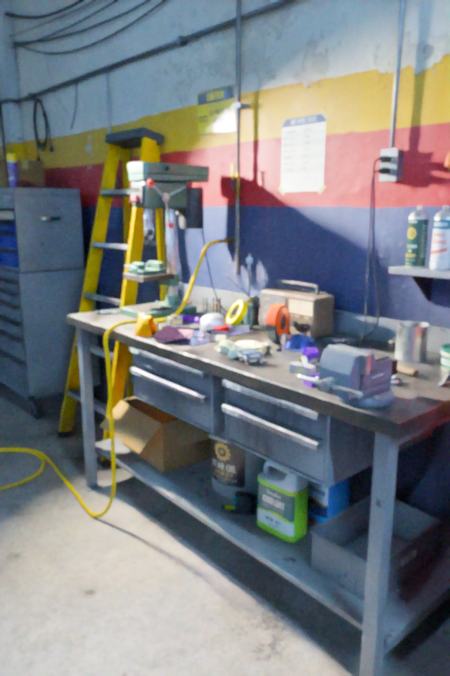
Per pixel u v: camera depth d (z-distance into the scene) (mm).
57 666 1748
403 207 2020
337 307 2316
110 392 2383
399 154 1967
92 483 2823
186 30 2773
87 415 2734
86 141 3696
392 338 2094
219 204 2781
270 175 2490
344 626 1910
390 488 1435
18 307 3565
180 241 3075
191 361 1937
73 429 3587
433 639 1856
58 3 3696
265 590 2086
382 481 1427
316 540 1825
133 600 2034
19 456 3202
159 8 2907
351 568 1727
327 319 2160
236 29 2434
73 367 3389
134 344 2216
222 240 2574
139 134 2945
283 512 1993
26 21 4091
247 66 2498
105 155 3540
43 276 3576
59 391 3792
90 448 2779
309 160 2310
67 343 3768
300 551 1957
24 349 3594
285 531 2002
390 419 1353
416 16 1882
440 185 1904
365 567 1684
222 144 2699
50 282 3614
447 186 1886
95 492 2797
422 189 1955
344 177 2193
